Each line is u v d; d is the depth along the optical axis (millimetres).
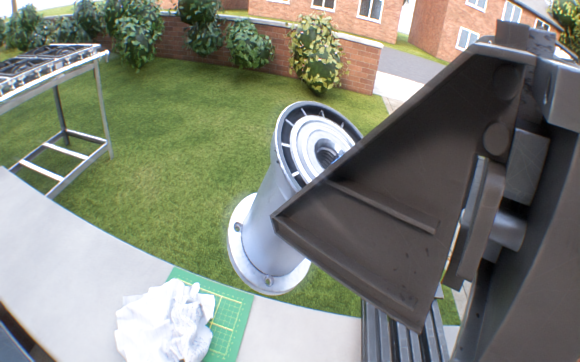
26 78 857
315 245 89
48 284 302
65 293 307
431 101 51
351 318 428
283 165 105
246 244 164
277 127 115
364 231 75
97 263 382
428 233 60
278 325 396
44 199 442
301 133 124
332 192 80
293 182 103
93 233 430
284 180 105
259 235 146
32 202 419
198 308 347
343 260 82
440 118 51
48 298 284
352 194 69
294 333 389
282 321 403
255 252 157
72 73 1127
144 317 326
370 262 77
